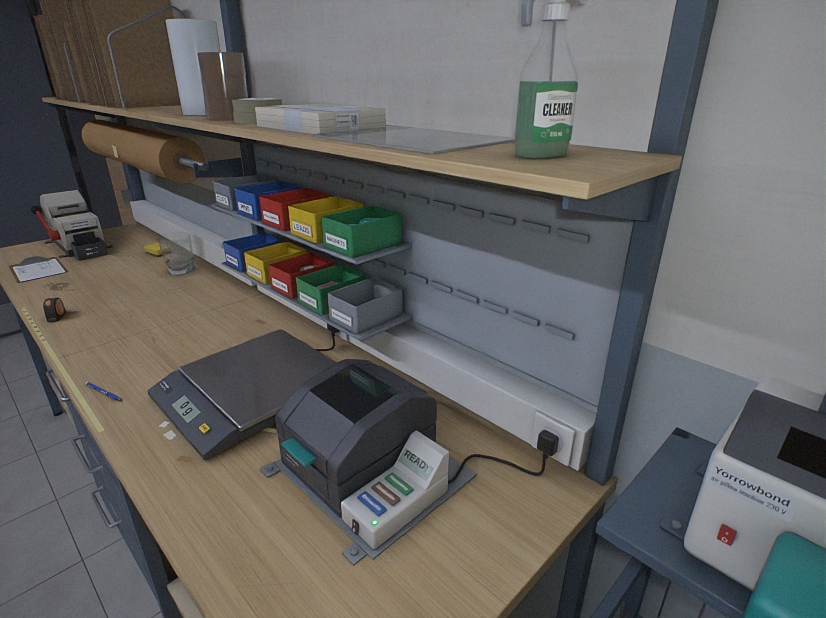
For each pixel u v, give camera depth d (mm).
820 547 494
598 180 537
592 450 953
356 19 1123
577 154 699
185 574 794
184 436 1078
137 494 944
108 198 3522
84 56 1629
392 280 1276
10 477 2201
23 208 3212
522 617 1351
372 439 881
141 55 1581
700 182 728
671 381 850
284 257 1457
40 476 2207
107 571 1788
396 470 932
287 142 906
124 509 1433
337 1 1149
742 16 637
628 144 784
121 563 1817
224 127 1062
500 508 913
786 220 668
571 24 791
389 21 1056
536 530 870
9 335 3382
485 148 754
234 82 1155
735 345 760
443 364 1145
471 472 990
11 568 1799
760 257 702
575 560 1067
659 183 722
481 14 898
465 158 669
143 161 1696
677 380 842
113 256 2152
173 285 1861
